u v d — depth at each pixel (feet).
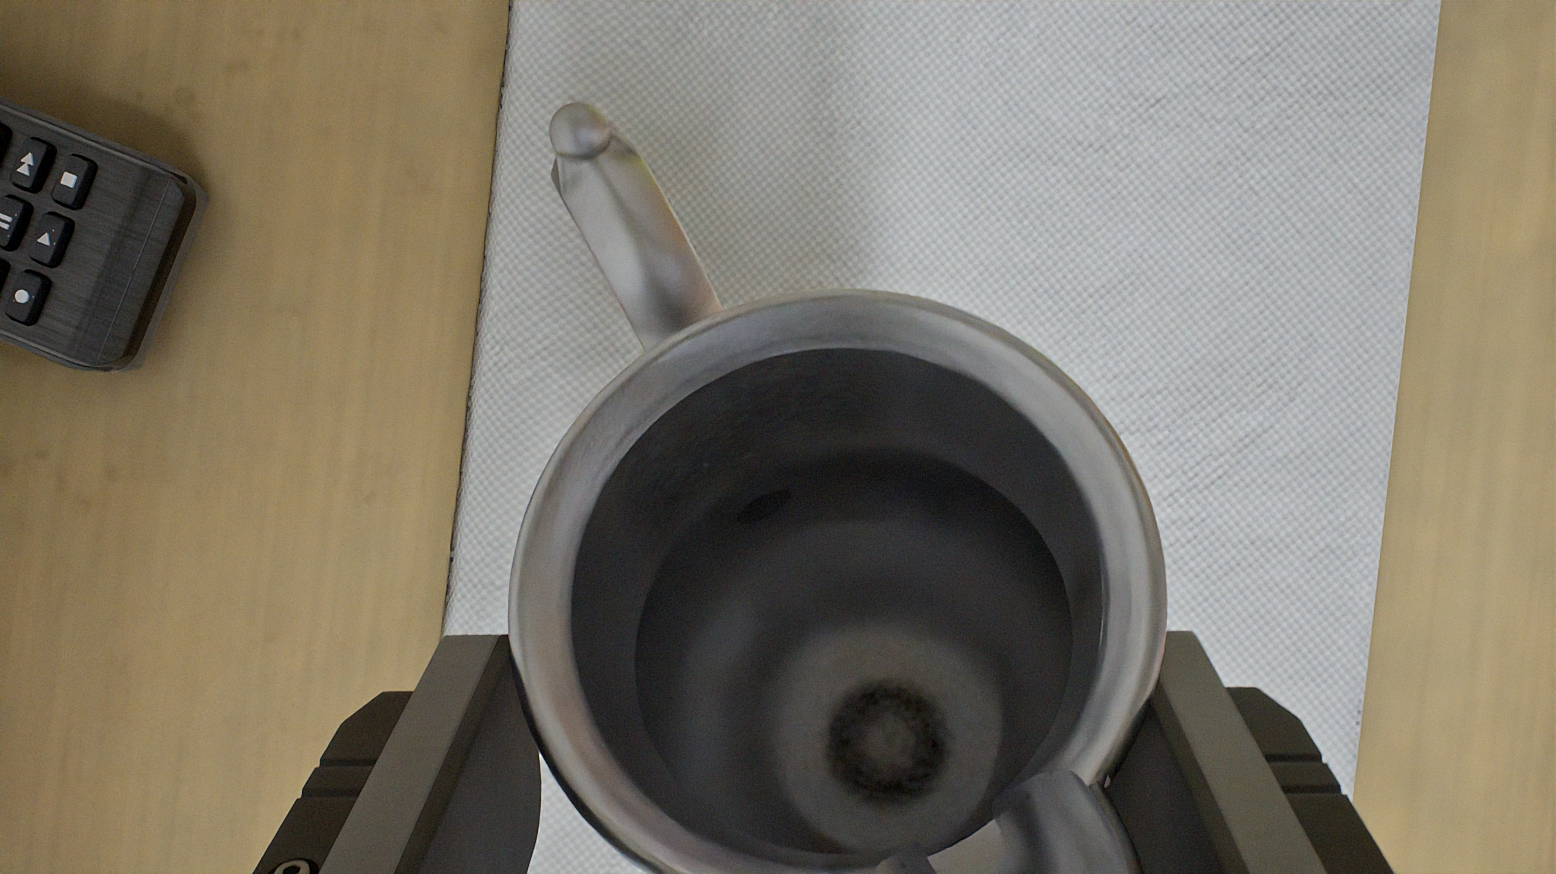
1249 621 0.938
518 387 0.966
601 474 0.406
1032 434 0.399
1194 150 0.944
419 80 0.990
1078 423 0.385
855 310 0.408
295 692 0.991
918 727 0.639
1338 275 0.936
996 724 0.630
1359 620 0.935
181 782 0.995
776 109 0.957
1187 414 0.943
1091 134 0.947
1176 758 0.328
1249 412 0.939
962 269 0.951
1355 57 0.937
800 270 0.956
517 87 0.968
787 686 0.649
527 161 0.966
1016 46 0.947
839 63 0.954
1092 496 0.382
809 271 0.955
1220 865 0.291
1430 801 0.957
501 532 0.966
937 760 0.632
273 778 0.992
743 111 0.958
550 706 0.374
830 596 0.651
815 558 0.642
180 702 0.995
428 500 0.988
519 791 0.392
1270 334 0.938
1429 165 0.959
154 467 0.997
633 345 0.960
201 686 0.994
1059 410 0.389
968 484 0.578
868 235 0.954
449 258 0.988
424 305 0.989
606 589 0.416
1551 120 0.955
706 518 0.553
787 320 0.411
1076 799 0.350
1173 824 0.330
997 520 0.599
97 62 1.000
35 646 1.000
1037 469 0.407
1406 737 0.958
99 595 0.998
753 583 0.635
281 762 0.992
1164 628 0.359
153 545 0.996
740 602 0.635
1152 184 0.945
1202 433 0.942
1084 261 0.947
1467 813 0.956
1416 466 0.958
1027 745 0.618
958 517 0.614
